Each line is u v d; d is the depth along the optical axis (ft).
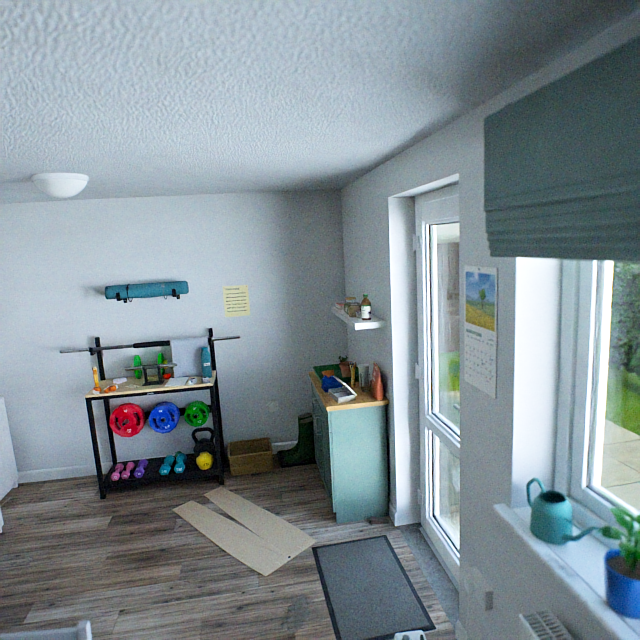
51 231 11.720
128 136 5.661
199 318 12.675
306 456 12.911
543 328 4.888
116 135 5.574
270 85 4.153
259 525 10.099
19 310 11.895
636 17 3.050
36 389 12.276
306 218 12.709
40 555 9.423
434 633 7.068
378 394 9.720
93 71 3.573
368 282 10.625
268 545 9.385
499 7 2.907
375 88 4.395
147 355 12.607
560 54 3.739
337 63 3.721
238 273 12.651
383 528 9.783
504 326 5.050
